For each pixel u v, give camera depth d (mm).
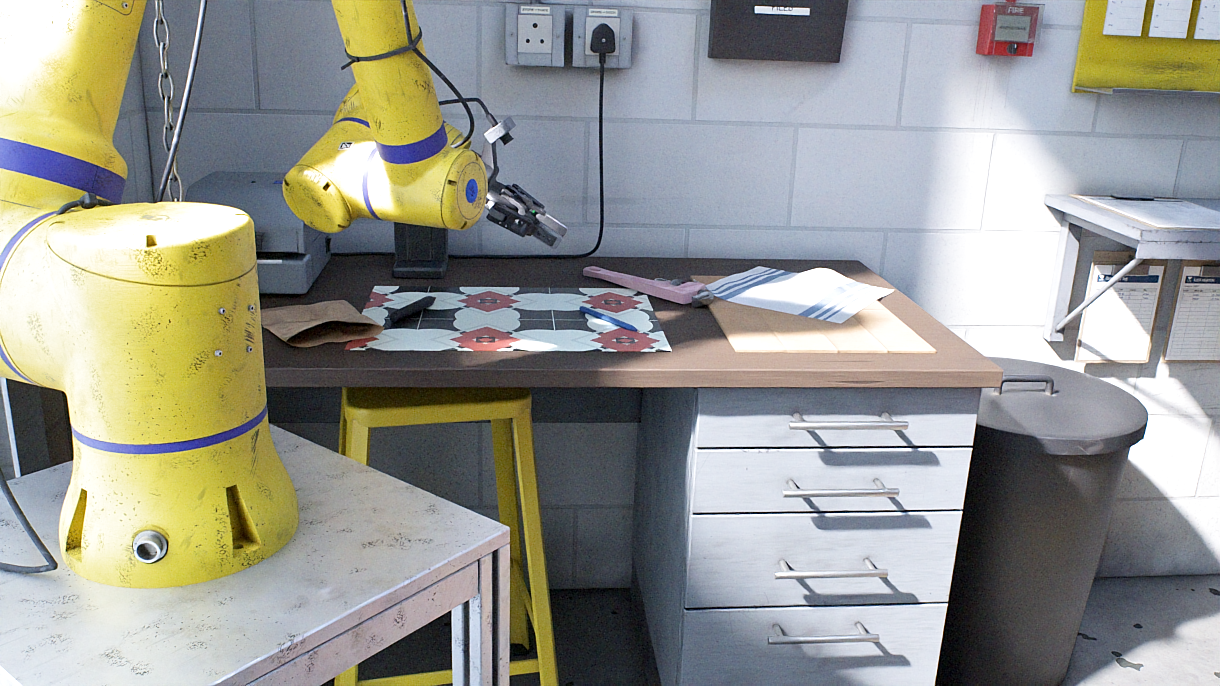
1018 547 1807
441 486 2144
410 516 972
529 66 1901
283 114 1887
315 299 1667
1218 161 2082
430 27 1864
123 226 812
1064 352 2182
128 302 785
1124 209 1907
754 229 2036
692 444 1503
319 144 1328
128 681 724
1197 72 2008
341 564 886
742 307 1695
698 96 1946
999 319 2144
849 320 1646
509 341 1493
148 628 785
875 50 1950
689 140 1971
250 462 881
